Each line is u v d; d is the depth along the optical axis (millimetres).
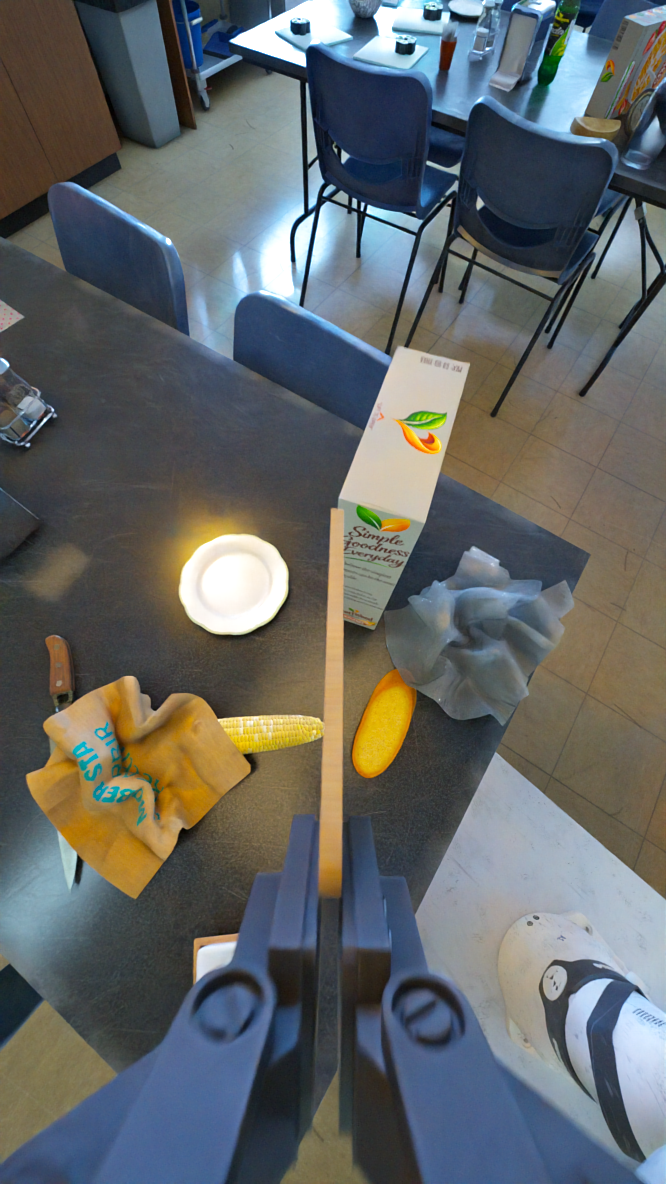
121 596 618
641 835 1161
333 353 750
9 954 457
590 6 2331
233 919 474
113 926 469
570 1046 416
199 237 2140
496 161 1157
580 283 1567
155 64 2208
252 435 735
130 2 1955
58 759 517
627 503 1577
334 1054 432
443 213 2264
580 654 1353
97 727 508
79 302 857
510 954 546
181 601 600
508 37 1214
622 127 1188
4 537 609
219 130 2556
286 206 2259
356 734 532
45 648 586
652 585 1451
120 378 779
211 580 622
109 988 448
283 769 534
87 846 480
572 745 1248
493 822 622
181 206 2241
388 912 75
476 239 1404
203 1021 52
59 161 2068
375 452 332
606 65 1122
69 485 688
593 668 1337
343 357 742
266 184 2337
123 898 479
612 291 2046
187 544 652
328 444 730
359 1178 898
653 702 1300
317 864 78
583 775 1217
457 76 1287
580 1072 401
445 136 1708
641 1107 340
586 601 1423
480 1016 537
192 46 2349
